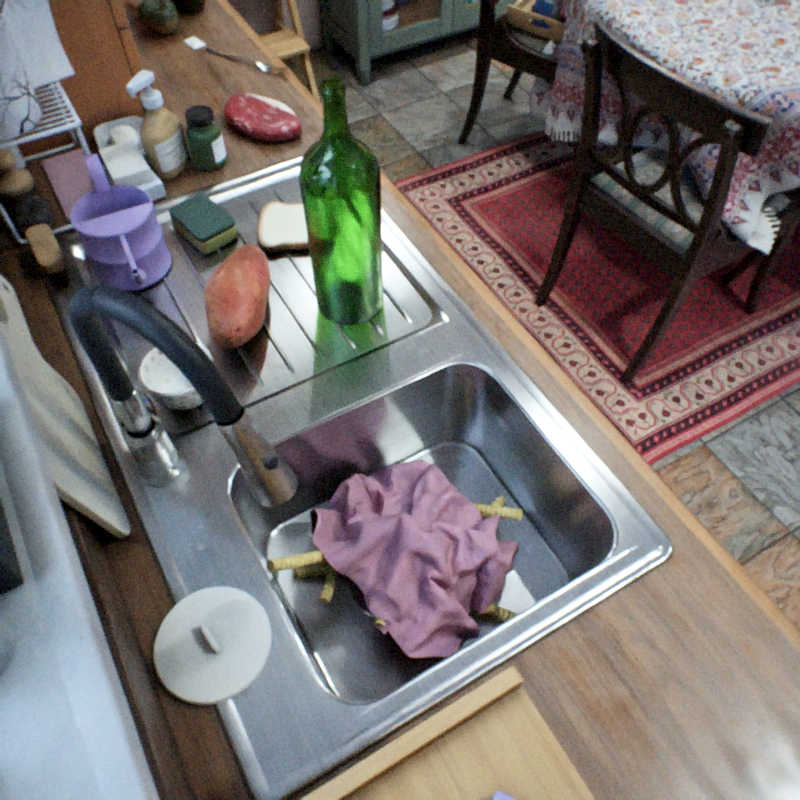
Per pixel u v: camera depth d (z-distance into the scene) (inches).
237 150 48.15
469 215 98.41
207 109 44.73
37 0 38.71
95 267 39.72
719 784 25.71
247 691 27.49
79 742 17.86
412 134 110.11
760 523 71.12
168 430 34.92
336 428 35.93
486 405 38.59
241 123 48.38
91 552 27.17
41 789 17.25
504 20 91.04
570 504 34.73
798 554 69.19
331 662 34.73
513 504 39.81
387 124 111.64
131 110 48.99
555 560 37.85
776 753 26.32
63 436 29.76
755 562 68.68
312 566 36.75
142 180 43.97
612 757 26.23
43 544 21.02
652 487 32.90
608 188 74.53
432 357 37.34
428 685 27.63
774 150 66.04
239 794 25.51
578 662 28.24
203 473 33.20
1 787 17.27
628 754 26.29
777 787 25.66
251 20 115.75
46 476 22.92
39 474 22.46
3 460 22.72
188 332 38.69
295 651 28.39
